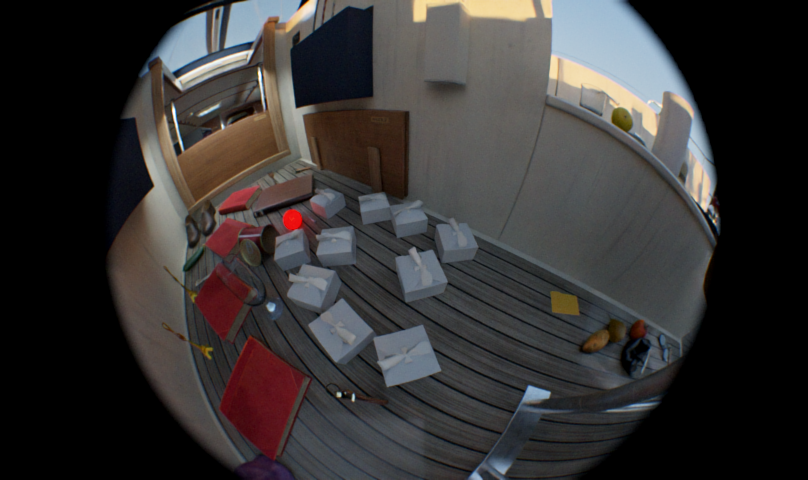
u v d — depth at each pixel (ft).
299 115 2.653
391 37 1.048
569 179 0.955
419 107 1.398
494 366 0.795
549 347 0.809
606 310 0.869
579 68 1.117
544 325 0.952
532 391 0.586
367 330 0.858
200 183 1.615
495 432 0.429
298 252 1.272
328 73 1.273
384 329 1.021
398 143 1.629
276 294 1.112
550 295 1.140
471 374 0.776
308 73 1.380
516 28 0.547
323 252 1.276
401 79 1.306
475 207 1.649
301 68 1.400
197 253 1.132
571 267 1.239
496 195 1.445
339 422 0.502
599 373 0.461
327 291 1.043
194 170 1.417
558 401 0.343
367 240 1.624
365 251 1.524
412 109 1.448
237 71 2.197
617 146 0.559
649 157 0.349
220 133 1.644
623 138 0.479
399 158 1.730
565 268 1.291
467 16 0.624
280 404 0.435
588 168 0.808
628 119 0.440
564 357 0.709
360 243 1.593
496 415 0.527
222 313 0.748
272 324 0.916
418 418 0.572
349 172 2.402
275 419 0.339
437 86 1.186
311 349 0.849
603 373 0.438
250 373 0.512
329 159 2.555
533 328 0.953
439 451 0.378
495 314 1.083
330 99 1.512
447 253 1.364
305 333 0.927
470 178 1.517
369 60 1.271
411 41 1.007
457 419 0.550
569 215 1.075
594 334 0.688
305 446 0.289
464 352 0.895
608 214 0.811
